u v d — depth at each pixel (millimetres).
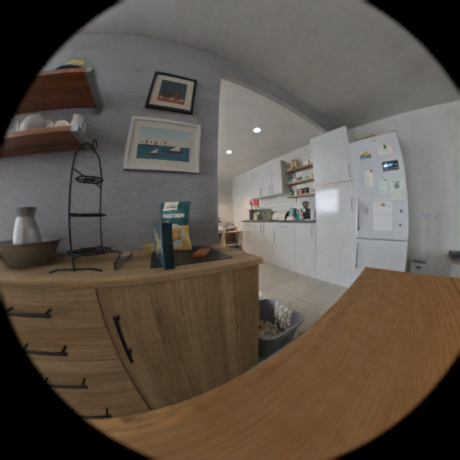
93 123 515
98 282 280
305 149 2748
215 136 916
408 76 632
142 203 704
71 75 248
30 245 216
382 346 110
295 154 2976
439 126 796
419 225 1226
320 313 1260
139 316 342
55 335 185
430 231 1098
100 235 536
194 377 413
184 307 416
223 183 5199
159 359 356
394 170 1084
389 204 1167
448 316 90
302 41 701
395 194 1104
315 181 2036
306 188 2651
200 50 799
